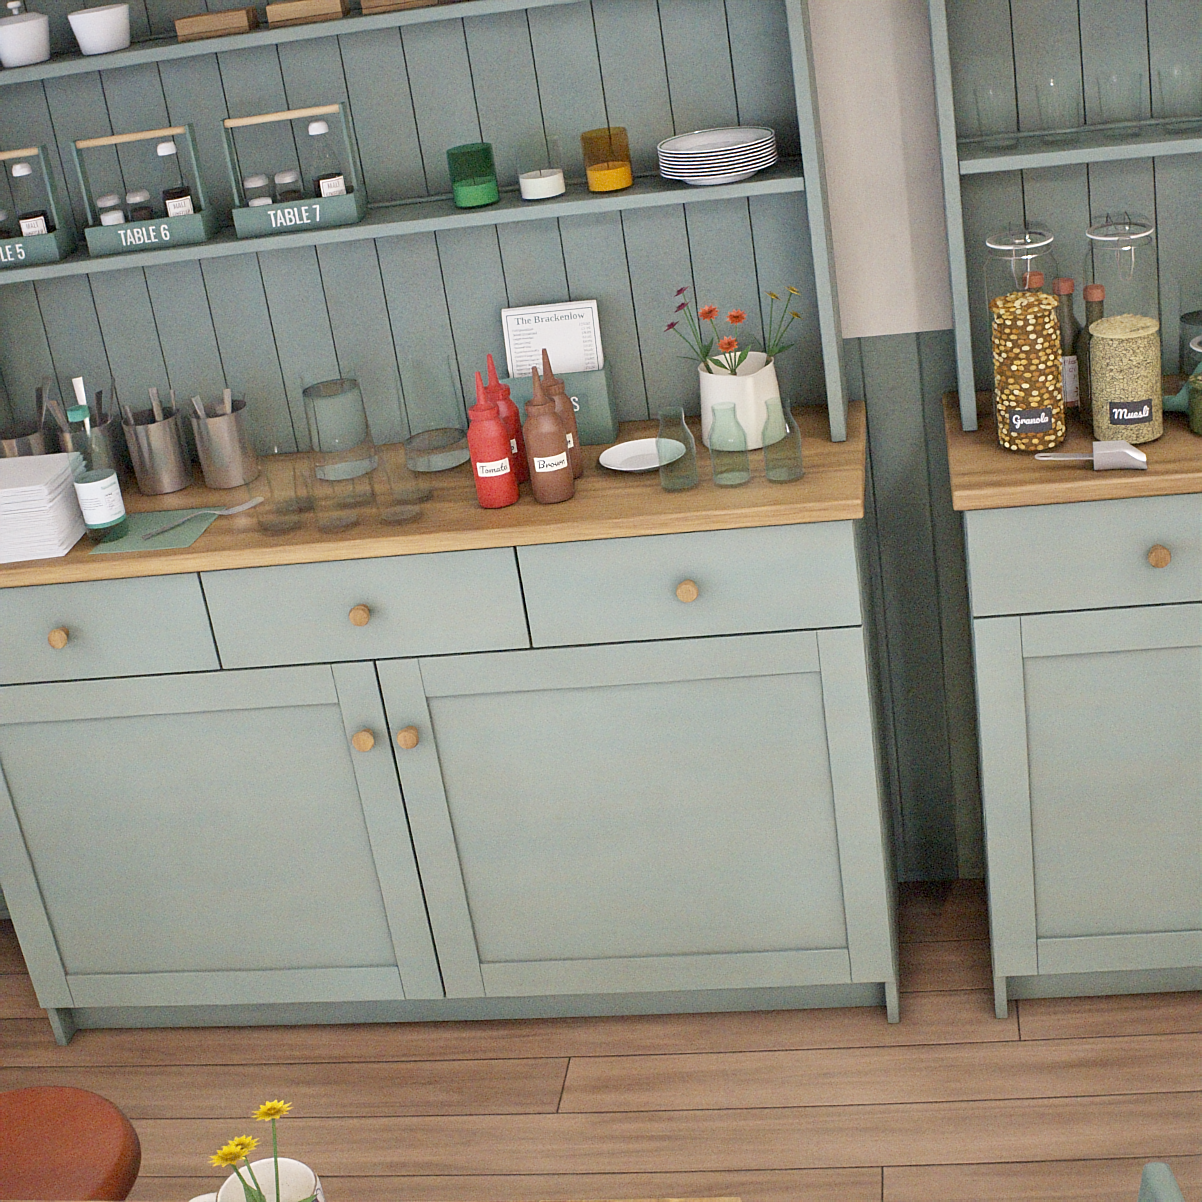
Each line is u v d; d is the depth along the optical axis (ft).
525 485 9.300
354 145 9.559
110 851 9.951
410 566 8.990
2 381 10.359
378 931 9.924
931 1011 9.821
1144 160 9.056
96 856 9.977
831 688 8.957
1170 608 8.558
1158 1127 8.737
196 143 9.296
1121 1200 8.335
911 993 9.989
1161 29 8.791
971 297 9.457
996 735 8.942
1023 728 8.908
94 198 9.858
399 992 10.044
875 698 9.525
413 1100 9.747
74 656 9.453
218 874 9.914
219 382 10.199
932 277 9.501
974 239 9.334
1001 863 9.226
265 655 9.299
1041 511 8.452
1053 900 9.300
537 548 8.863
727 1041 9.841
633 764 9.298
